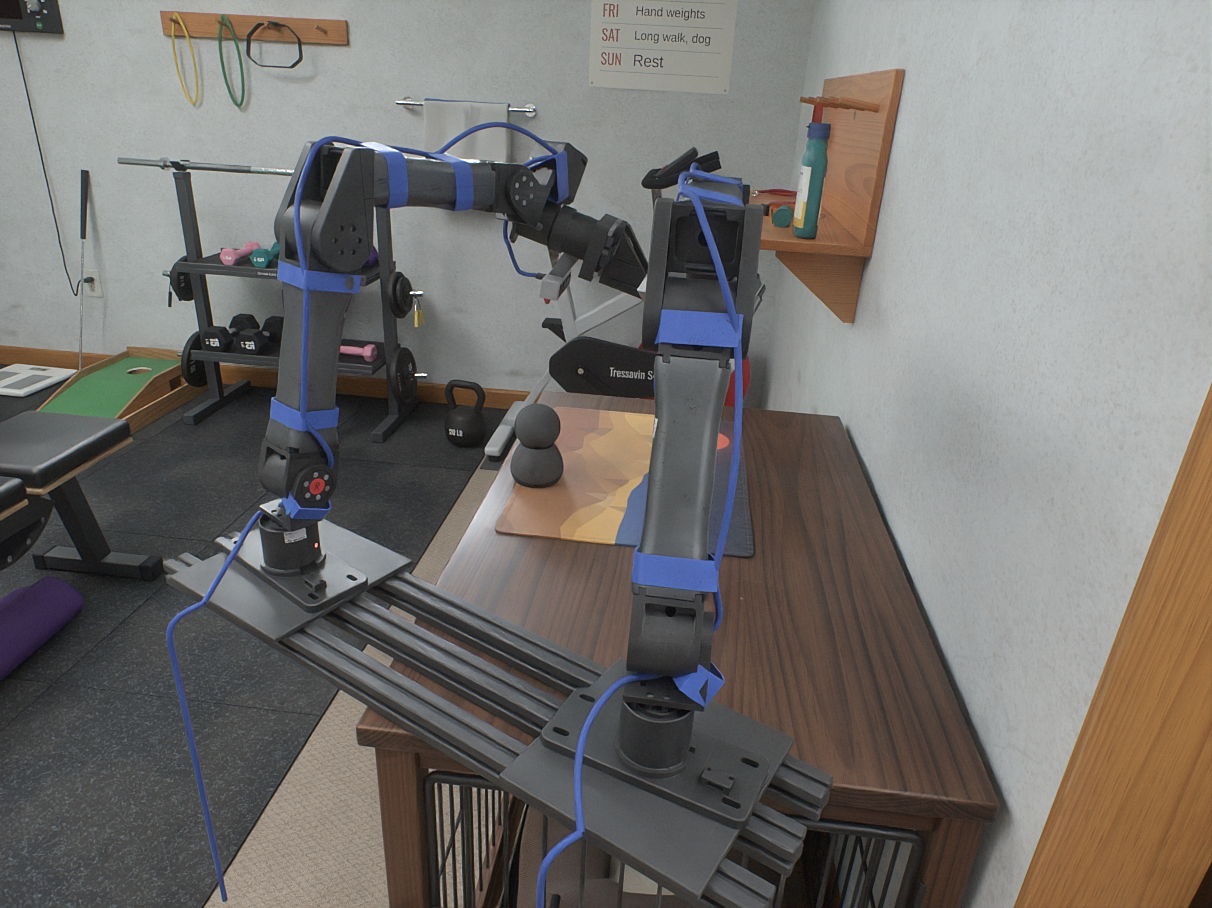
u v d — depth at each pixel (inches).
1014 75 34.27
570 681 31.08
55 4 114.87
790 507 47.13
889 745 29.97
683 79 110.61
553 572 39.46
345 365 115.20
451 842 40.74
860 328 60.00
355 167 30.72
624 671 30.83
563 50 110.89
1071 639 25.26
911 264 47.66
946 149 42.88
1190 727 22.69
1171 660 21.89
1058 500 26.93
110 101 120.27
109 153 123.45
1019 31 34.16
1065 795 24.22
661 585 24.68
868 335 57.17
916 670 34.06
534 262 123.17
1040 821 26.16
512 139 116.31
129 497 98.84
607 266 40.86
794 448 55.18
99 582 82.38
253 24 113.12
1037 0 32.55
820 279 61.40
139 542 89.66
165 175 123.89
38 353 138.17
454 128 113.38
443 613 34.23
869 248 58.17
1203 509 20.07
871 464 52.87
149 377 126.66
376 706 29.92
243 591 34.25
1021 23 34.02
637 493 47.46
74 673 69.96
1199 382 20.17
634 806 25.03
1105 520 23.92
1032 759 27.09
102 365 129.11
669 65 110.09
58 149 124.05
